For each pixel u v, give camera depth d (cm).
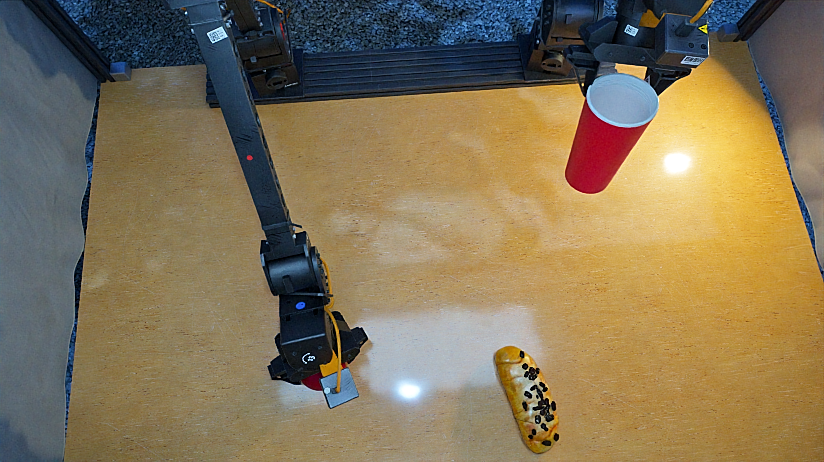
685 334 94.6
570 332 94.3
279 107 106.6
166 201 100.2
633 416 90.3
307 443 88.1
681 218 101.1
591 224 100.4
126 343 92.4
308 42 196.9
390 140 104.8
